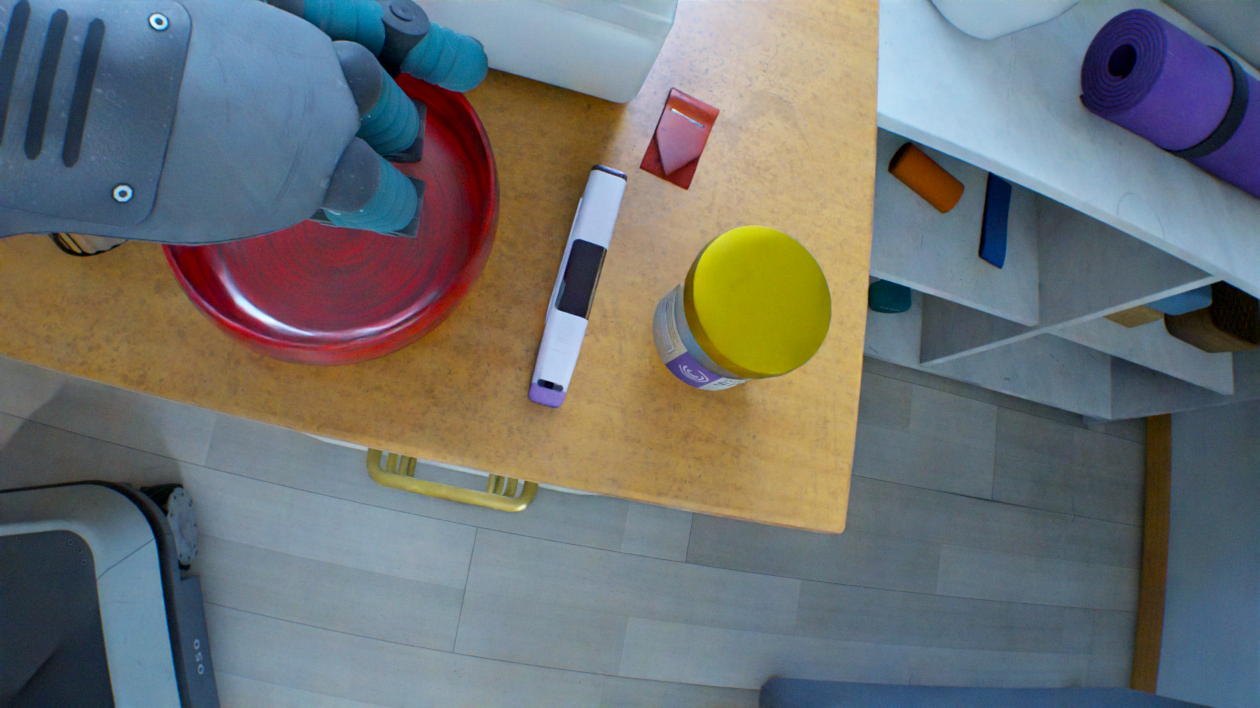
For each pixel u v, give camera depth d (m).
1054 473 1.308
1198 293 0.817
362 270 0.312
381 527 0.982
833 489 0.363
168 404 0.936
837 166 0.407
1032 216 0.951
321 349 0.259
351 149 0.115
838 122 0.414
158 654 0.701
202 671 0.790
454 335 0.330
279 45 0.099
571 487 0.332
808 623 1.114
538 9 0.301
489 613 0.995
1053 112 0.588
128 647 0.669
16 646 0.620
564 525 1.050
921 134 0.542
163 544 0.751
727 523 1.114
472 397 0.326
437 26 0.145
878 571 1.164
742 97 0.399
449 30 0.148
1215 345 0.962
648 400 0.348
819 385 0.373
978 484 1.253
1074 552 1.286
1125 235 0.783
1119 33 0.556
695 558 1.089
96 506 0.703
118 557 0.688
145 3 0.083
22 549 0.644
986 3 0.518
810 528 0.357
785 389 0.368
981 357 1.221
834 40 0.428
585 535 1.054
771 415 0.363
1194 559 1.214
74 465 0.882
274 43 0.099
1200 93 0.518
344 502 0.976
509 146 0.356
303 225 0.310
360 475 0.989
